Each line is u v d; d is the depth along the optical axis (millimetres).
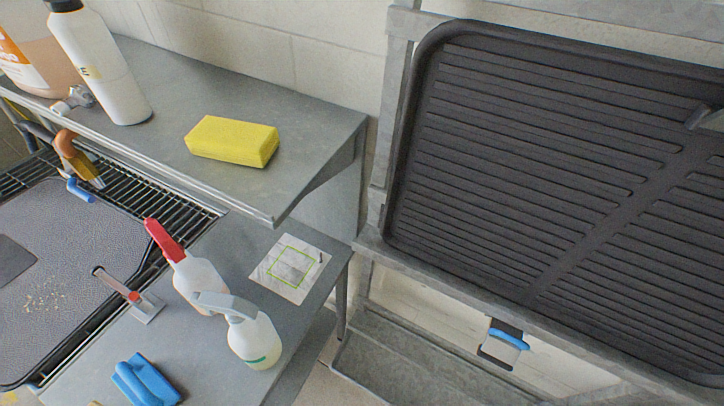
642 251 385
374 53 480
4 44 483
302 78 585
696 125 257
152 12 661
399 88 414
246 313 485
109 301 766
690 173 302
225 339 721
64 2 388
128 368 609
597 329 520
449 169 443
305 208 878
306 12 488
